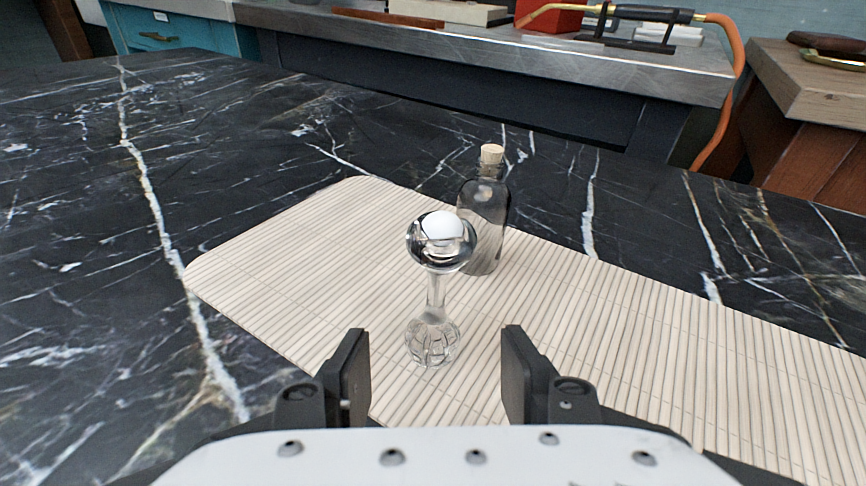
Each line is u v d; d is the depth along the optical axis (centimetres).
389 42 71.4
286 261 30.1
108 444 18.8
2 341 23.2
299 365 22.8
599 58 55.7
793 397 22.7
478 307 27.2
